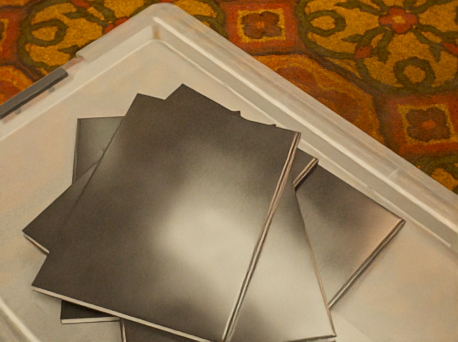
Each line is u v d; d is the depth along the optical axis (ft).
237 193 2.188
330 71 4.029
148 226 2.120
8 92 3.952
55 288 2.001
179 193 2.190
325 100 3.900
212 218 2.135
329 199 2.281
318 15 4.305
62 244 2.085
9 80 4.006
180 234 2.103
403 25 4.248
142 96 2.428
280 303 2.002
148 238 2.095
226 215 2.141
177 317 1.946
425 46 4.141
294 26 4.250
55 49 4.150
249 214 2.143
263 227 2.116
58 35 4.219
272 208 2.155
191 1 4.389
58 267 2.040
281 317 1.977
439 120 3.809
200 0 4.394
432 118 3.818
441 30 4.220
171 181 2.217
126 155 2.278
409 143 3.718
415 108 3.861
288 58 4.092
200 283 2.007
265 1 4.384
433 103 3.881
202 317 1.946
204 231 2.108
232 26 4.254
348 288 2.106
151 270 2.032
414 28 4.232
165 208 2.157
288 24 4.260
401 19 4.279
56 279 2.017
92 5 4.374
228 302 1.972
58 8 4.360
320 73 4.020
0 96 3.935
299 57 4.096
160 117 2.372
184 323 1.936
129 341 1.938
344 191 2.299
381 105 3.875
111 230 2.112
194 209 2.154
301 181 2.299
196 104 2.485
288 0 4.388
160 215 2.142
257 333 1.949
